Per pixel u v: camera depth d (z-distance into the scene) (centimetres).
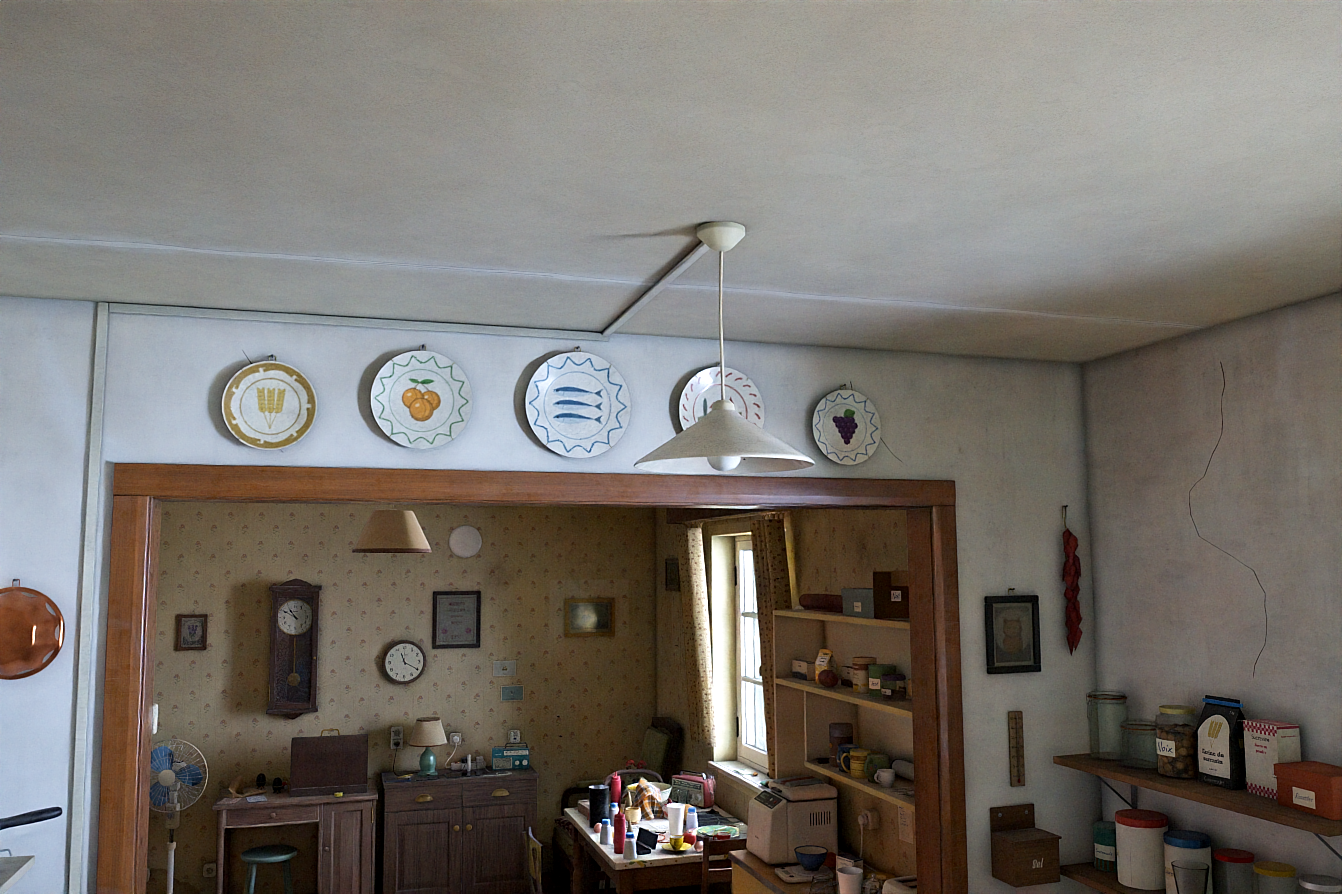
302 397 231.6
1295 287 217.6
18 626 204.2
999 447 288.7
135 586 216.9
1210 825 250.3
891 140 141.2
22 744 208.5
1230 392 248.7
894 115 133.2
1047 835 269.7
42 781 208.9
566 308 232.1
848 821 428.9
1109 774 257.8
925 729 278.1
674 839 470.5
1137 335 263.5
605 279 208.7
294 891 611.4
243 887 603.1
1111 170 152.1
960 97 128.1
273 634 611.1
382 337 239.8
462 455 242.6
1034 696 283.6
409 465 238.6
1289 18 109.0
